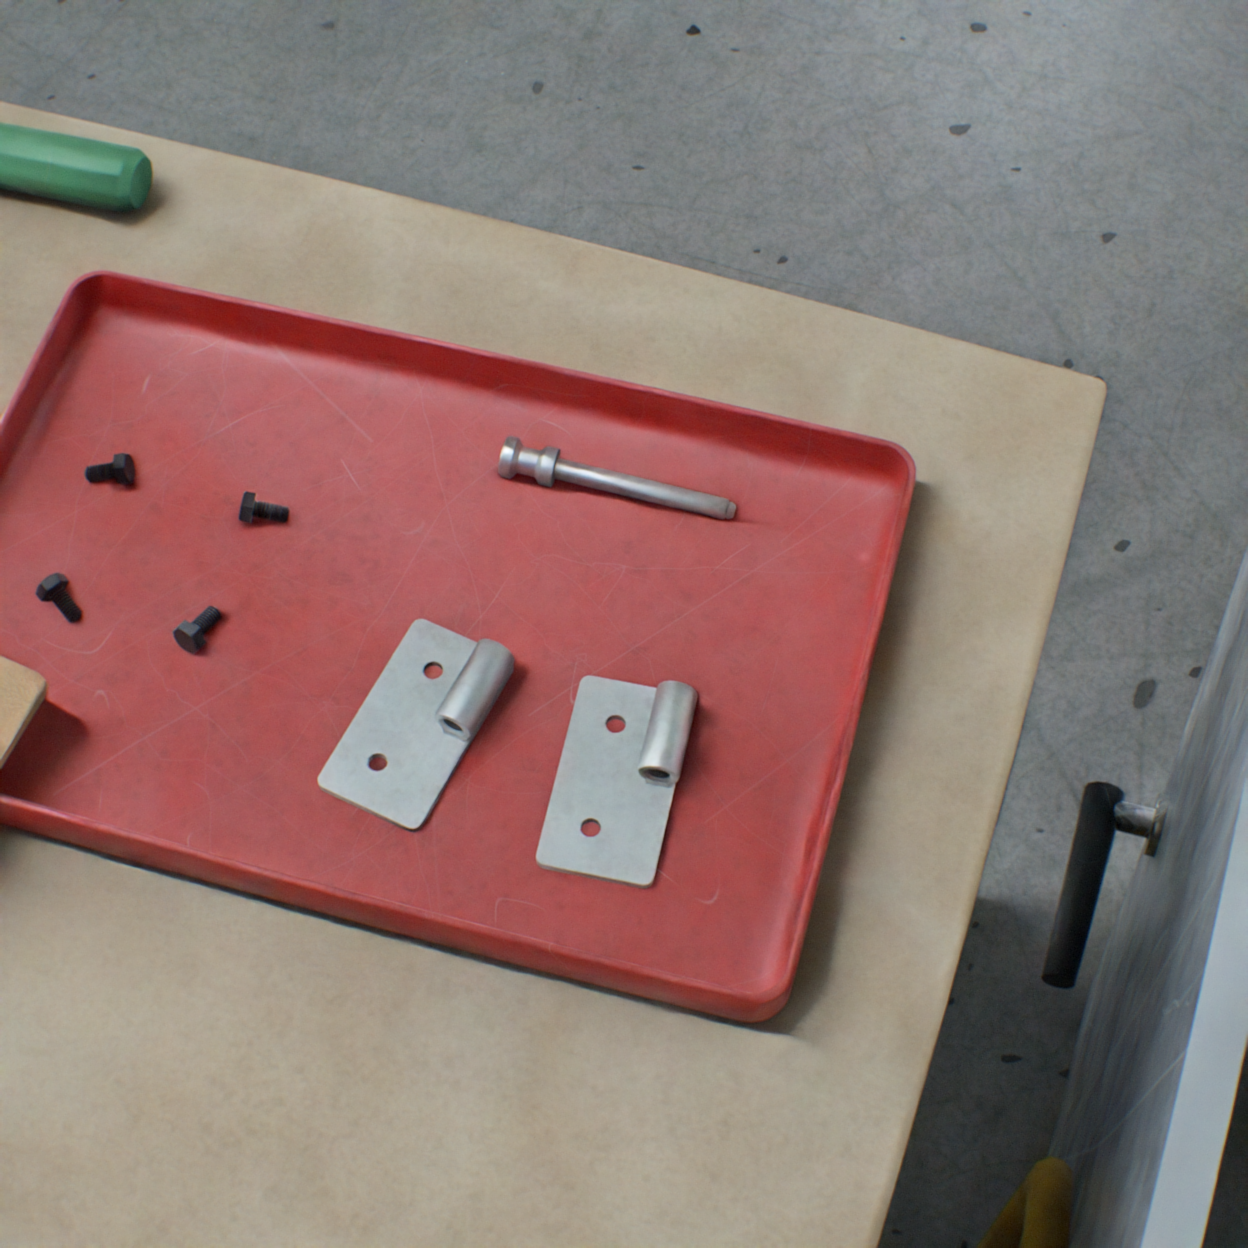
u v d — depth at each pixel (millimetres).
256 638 681
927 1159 1455
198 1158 600
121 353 737
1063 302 1828
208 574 693
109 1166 598
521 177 1891
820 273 1839
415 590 690
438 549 698
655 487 701
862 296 1827
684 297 755
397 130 1918
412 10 1996
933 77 1959
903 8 2004
